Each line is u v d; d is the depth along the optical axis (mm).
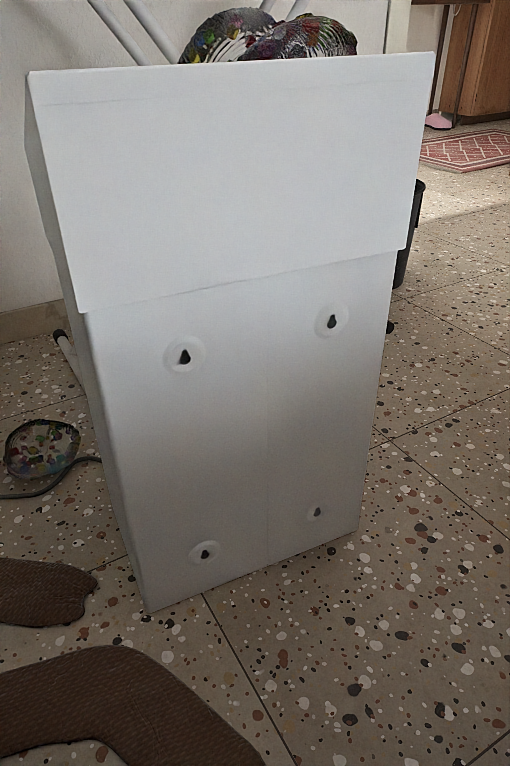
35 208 1106
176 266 426
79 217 376
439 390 1027
